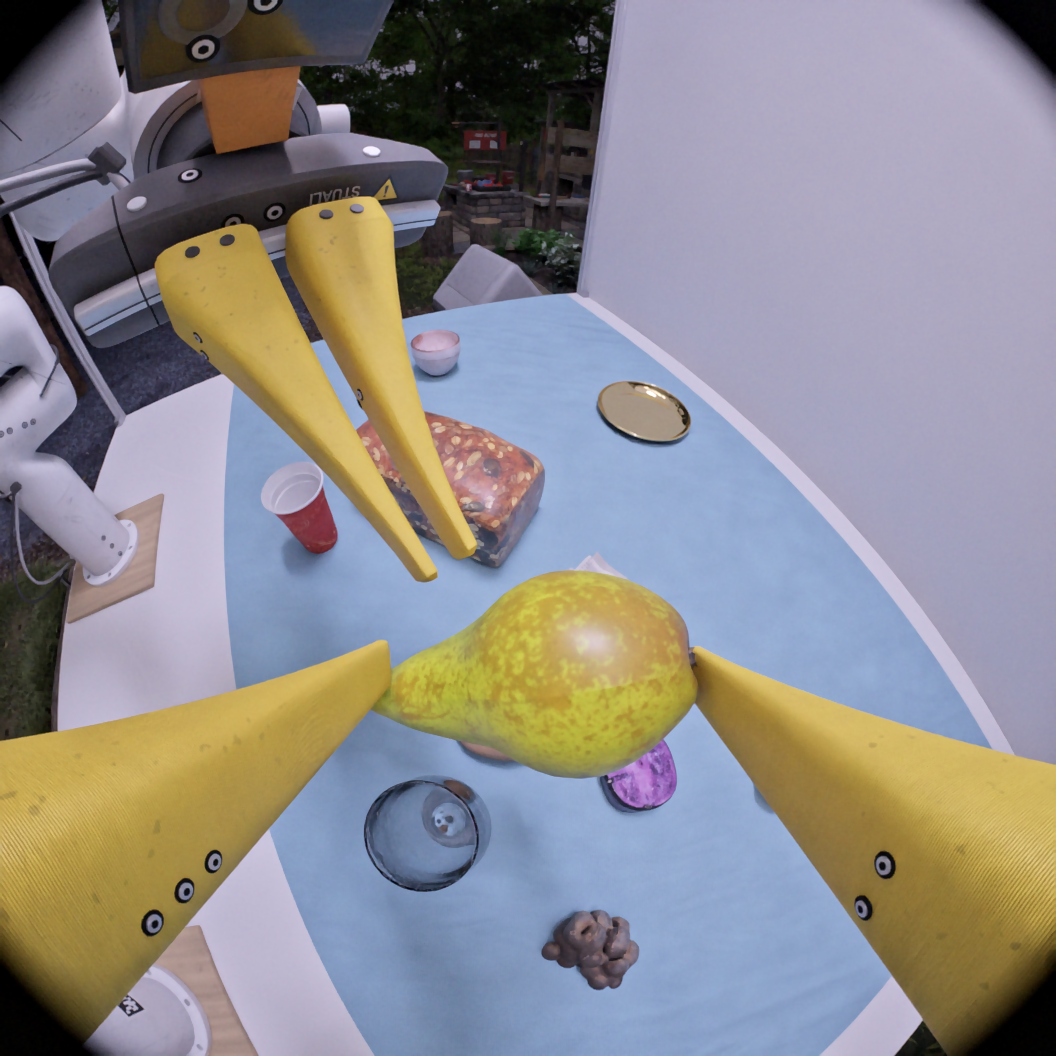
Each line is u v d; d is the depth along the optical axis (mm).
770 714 61
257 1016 155
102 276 59
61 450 1705
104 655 354
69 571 893
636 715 77
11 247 1002
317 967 209
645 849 312
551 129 2577
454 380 741
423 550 94
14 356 200
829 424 583
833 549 558
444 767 354
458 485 424
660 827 326
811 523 588
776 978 208
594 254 956
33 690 594
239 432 626
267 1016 159
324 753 68
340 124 107
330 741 71
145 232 59
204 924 205
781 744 55
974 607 400
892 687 413
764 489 626
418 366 767
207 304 71
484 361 790
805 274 507
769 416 697
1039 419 257
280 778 52
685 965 232
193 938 186
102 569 400
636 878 294
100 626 376
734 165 507
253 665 391
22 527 1301
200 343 80
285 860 271
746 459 669
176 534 485
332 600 453
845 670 432
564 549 524
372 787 333
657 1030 187
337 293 89
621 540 539
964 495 391
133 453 584
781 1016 176
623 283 912
